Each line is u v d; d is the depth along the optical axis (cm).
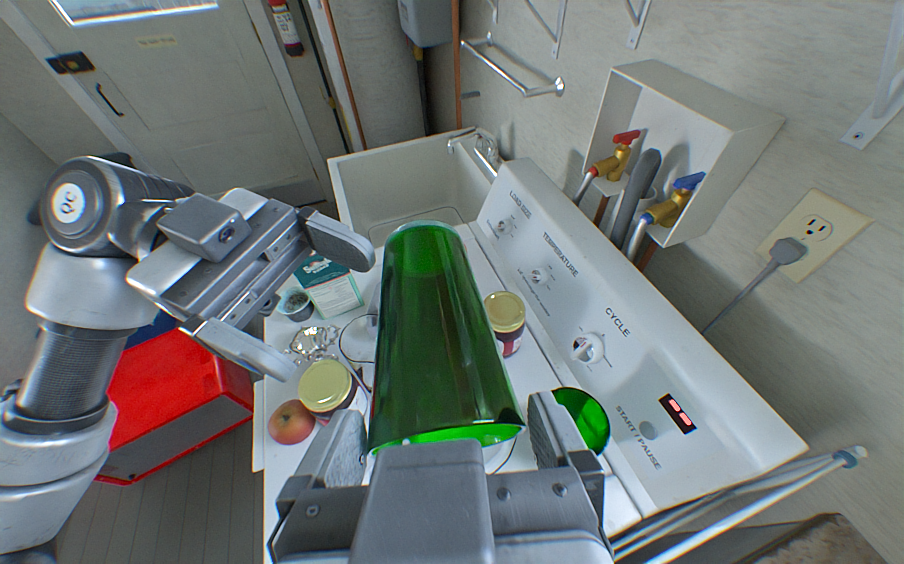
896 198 35.5
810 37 38.0
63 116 165.5
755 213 48.8
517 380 61.0
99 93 160.6
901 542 43.9
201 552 120.5
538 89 79.9
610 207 77.5
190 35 160.6
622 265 57.3
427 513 7.9
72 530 126.4
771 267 47.0
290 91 189.6
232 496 131.1
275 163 217.2
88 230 22.2
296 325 70.7
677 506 87.0
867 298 40.0
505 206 78.0
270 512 49.8
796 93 40.6
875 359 40.9
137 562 119.5
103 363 26.2
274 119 198.3
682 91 48.2
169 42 159.8
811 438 50.7
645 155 53.5
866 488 45.9
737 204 50.8
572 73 76.2
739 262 53.1
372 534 7.5
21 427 24.1
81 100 162.5
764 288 50.7
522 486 10.8
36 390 24.4
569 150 85.6
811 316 46.0
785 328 49.6
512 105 106.3
